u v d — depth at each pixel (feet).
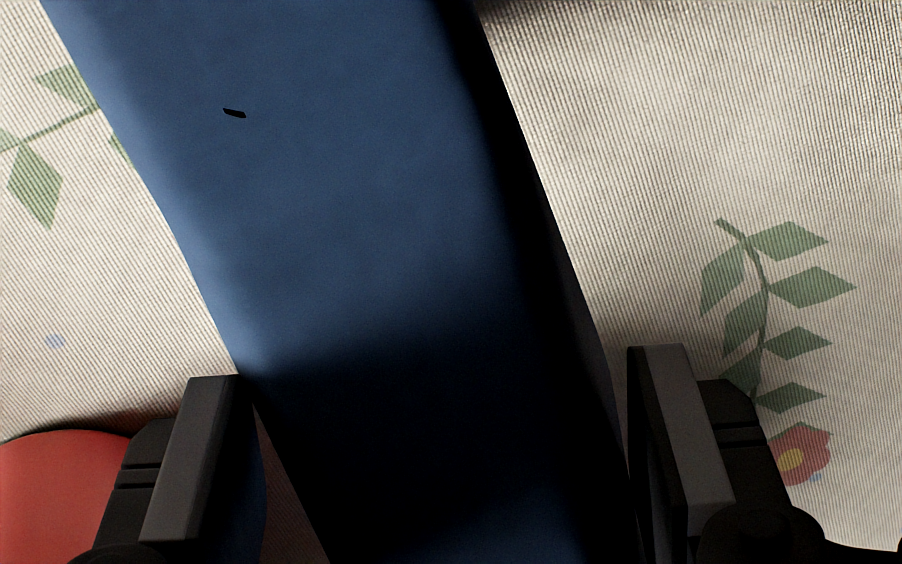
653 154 1.040
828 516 1.403
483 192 0.512
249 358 0.516
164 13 0.456
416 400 0.502
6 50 0.870
